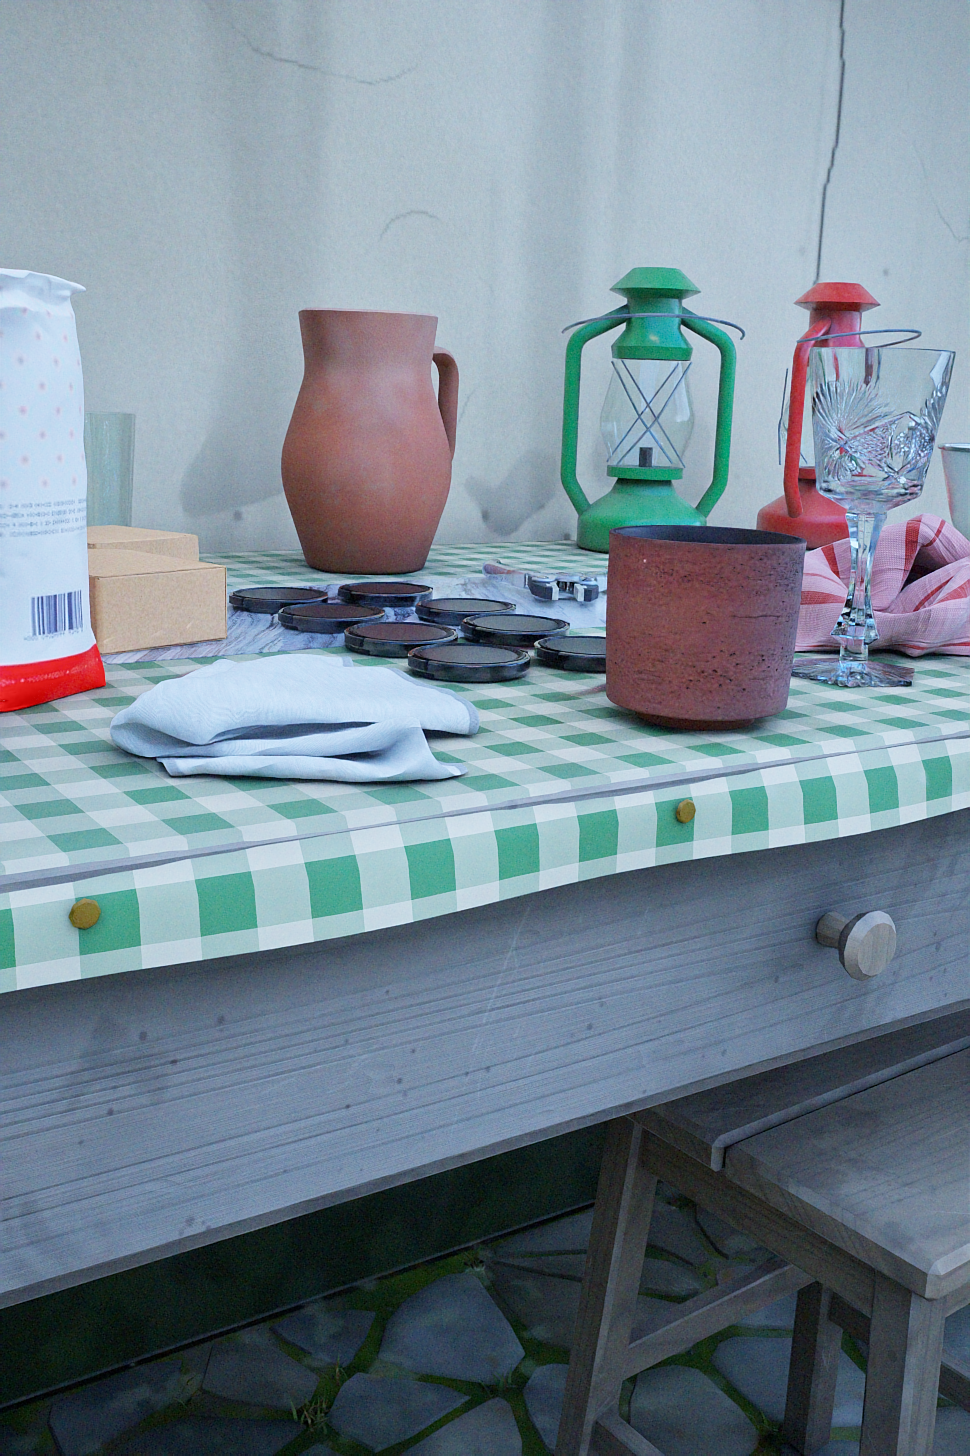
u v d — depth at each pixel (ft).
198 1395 4.211
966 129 5.172
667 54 4.403
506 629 2.556
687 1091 2.098
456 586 3.284
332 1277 4.699
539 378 4.399
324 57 3.813
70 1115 1.497
